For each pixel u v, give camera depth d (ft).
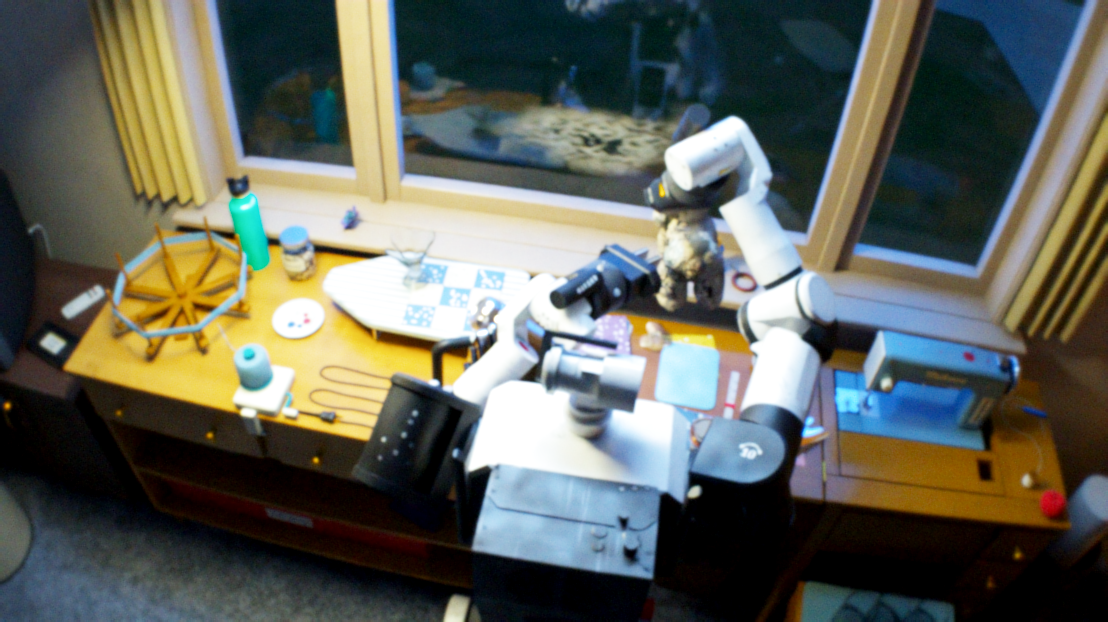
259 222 6.129
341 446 5.514
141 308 6.044
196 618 6.819
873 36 4.954
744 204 3.729
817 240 6.254
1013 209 5.632
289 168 6.739
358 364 5.763
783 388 3.387
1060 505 4.982
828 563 7.578
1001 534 5.194
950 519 5.133
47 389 6.143
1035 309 5.760
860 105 5.346
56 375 6.258
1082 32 4.511
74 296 6.941
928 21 4.774
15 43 5.721
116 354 5.692
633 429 3.271
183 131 5.986
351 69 5.891
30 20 5.534
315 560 7.379
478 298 5.919
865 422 5.673
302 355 5.794
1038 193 5.407
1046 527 5.042
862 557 7.623
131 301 6.093
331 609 7.037
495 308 5.311
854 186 5.755
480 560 2.840
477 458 3.173
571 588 2.878
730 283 6.222
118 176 6.673
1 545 6.579
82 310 6.800
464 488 3.065
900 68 5.007
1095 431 6.737
